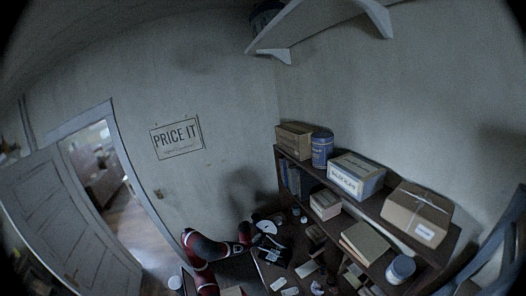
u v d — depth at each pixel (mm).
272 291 759
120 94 885
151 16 741
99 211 2615
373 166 557
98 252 841
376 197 509
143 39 825
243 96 1280
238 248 774
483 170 172
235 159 1421
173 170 1235
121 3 444
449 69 222
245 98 1291
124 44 769
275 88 1358
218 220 1550
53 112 581
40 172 430
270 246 1081
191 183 1330
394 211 368
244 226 984
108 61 752
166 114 1089
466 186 228
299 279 814
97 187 2643
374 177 495
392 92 441
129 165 1047
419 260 378
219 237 1625
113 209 2732
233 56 1144
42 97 463
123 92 892
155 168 1167
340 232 727
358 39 485
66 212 634
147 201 1188
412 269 342
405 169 458
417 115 373
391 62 400
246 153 1444
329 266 855
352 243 596
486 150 161
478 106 168
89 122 797
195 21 936
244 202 1597
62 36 303
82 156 2475
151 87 980
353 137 695
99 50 678
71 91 647
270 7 628
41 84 419
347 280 721
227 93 1224
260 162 1524
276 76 1272
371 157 616
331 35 602
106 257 914
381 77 462
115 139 944
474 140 197
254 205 1656
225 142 1342
